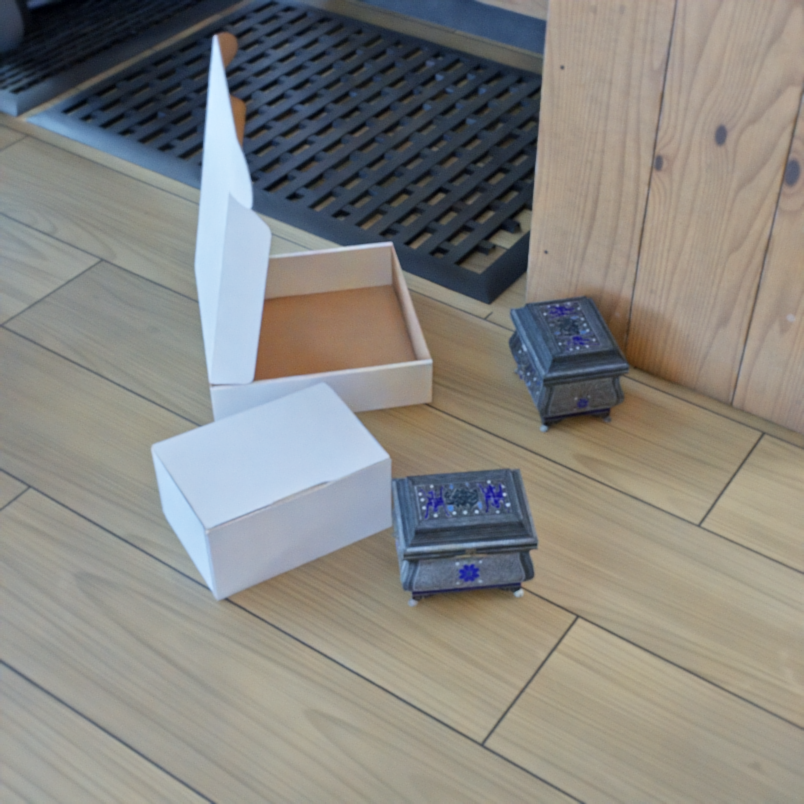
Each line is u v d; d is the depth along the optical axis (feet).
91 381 4.924
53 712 3.751
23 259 5.561
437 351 5.080
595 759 3.639
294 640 3.962
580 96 4.438
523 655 3.922
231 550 3.978
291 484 4.029
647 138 4.375
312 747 3.664
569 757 3.644
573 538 4.301
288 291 5.338
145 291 5.383
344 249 5.274
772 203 4.235
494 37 7.271
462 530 3.874
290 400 4.342
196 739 3.683
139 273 5.484
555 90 4.485
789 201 4.193
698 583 4.151
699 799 3.542
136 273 5.484
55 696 3.795
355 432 4.219
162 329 5.180
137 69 6.901
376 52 7.079
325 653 3.924
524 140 6.325
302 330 5.171
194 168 6.097
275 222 5.801
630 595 4.110
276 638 3.967
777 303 4.444
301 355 5.046
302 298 5.341
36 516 4.366
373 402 4.775
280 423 4.252
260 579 4.132
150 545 4.266
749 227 4.339
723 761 3.637
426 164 6.139
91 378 4.938
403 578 3.946
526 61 7.084
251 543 4.009
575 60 4.368
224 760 3.629
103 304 5.310
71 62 6.989
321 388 4.392
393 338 5.134
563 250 4.876
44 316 5.243
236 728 3.712
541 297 5.079
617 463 4.586
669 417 4.781
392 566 4.200
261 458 4.121
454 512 3.908
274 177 6.037
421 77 6.848
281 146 6.265
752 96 4.060
